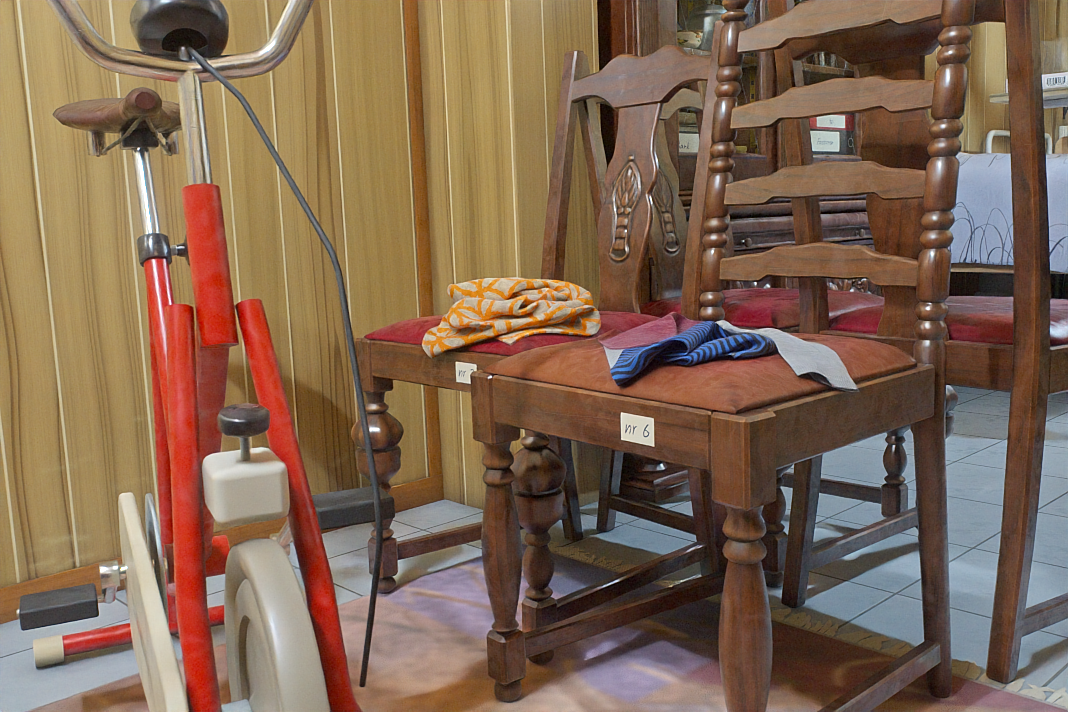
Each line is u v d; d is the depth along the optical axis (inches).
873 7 52.15
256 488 31.99
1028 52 49.10
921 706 51.64
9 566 68.29
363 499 45.76
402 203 88.34
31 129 67.18
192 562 32.43
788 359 43.14
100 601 51.81
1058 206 111.19
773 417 38.78
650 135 70.63
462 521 86.81
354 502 45.33
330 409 84.85
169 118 55.65
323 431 84.54
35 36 66.92
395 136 87.30
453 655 59.73
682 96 85.99
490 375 50.55
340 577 74.33
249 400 79.64
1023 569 53.47
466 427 90.04
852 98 52.97
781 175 56.29
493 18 80.99
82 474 71.17
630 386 43.23
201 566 32.62
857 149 116.11
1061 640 59.25
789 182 55.91
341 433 85.79
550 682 55.81
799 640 59.98
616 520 85.43
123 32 70.82
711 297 59.18
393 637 62.63
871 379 45.05
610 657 58.65
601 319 62.81
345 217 84.45
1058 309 59.20
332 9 82.11
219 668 59.23
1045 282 52.03
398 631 63.51
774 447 38.98
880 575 70.61
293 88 80.23
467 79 84.16
